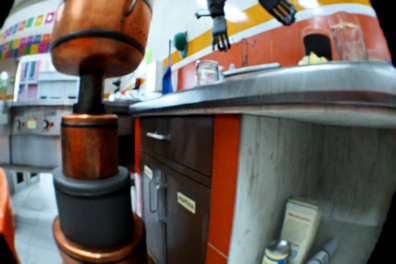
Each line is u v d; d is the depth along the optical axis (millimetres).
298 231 393
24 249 566
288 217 430
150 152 862
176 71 2025
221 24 573
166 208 715
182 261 601
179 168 607
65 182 415
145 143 932
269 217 458
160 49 2486
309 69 194
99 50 416
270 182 444
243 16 1133
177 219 631
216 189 435
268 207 450
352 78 137
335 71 159
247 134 385
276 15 363
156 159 806
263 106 290
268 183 439
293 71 217
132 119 1200
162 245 759
